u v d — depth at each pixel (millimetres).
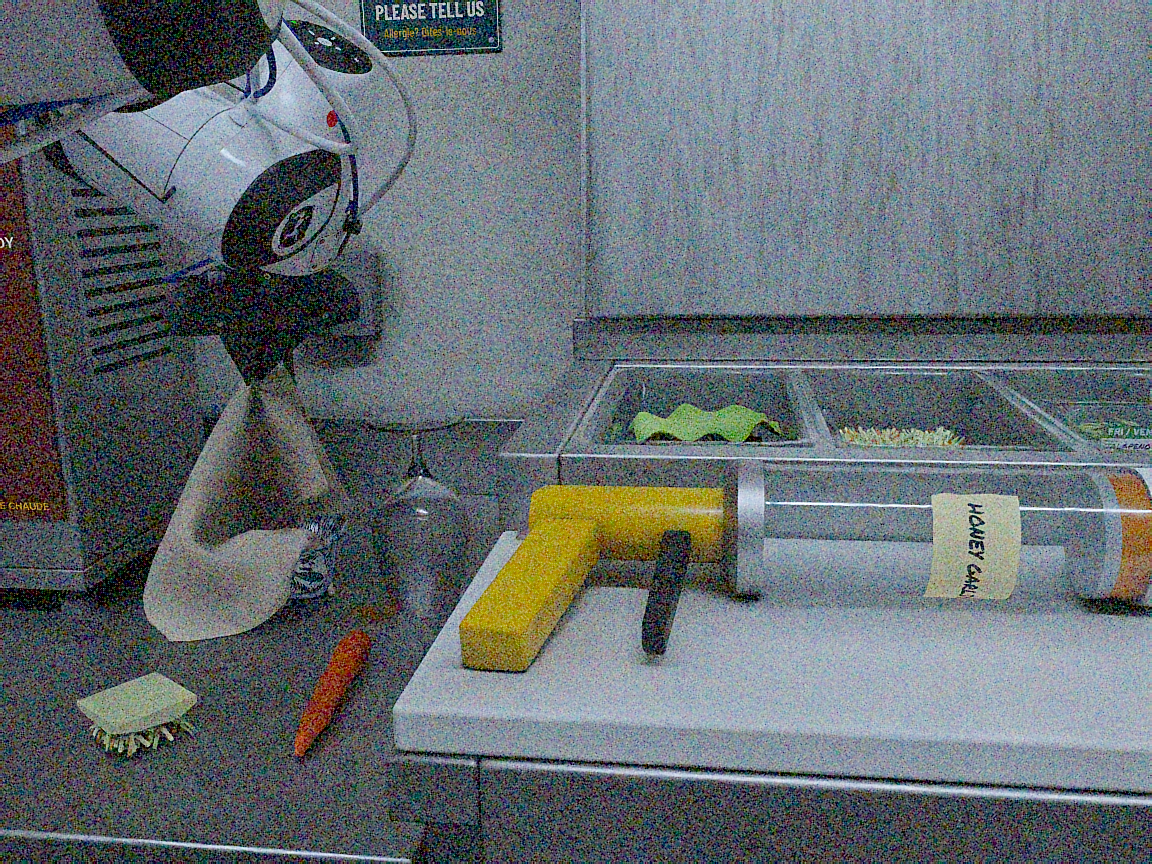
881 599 605
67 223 929
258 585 930
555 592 546
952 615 581
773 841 477
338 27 569
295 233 697
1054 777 455
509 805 491
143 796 689
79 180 687
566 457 726
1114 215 997
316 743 751
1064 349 1037
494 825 495
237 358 895
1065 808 454
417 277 1313
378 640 919
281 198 662
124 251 1017
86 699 758
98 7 281
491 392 1335
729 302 1054
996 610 587
